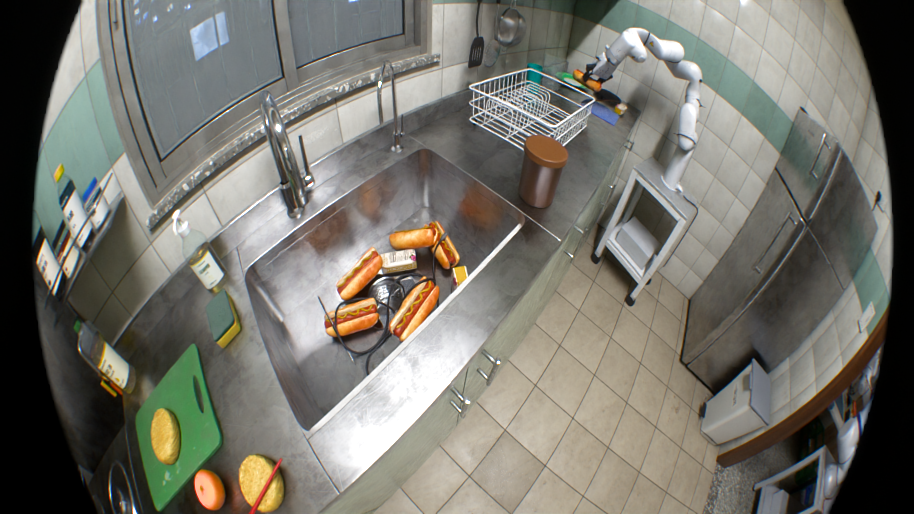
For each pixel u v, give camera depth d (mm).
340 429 320
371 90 664
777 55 412
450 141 803
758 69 566
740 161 884
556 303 1476
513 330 747
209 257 379
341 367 566
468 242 831
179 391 257
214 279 400
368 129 724
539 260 540
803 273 414
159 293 320
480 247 814
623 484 842
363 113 683
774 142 638
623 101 1334
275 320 573
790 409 355
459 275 627
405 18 666
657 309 1455
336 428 320
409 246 739
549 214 628
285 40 426
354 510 447
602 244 1553
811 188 324
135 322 252
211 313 356
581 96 1228
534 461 962
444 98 870
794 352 484
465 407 461
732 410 710
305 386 500
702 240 1278
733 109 809
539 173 576
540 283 720
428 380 384
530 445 1009
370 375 407
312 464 278
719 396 898
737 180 941
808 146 338
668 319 1406
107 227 125
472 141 810
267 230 541
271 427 295
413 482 888
